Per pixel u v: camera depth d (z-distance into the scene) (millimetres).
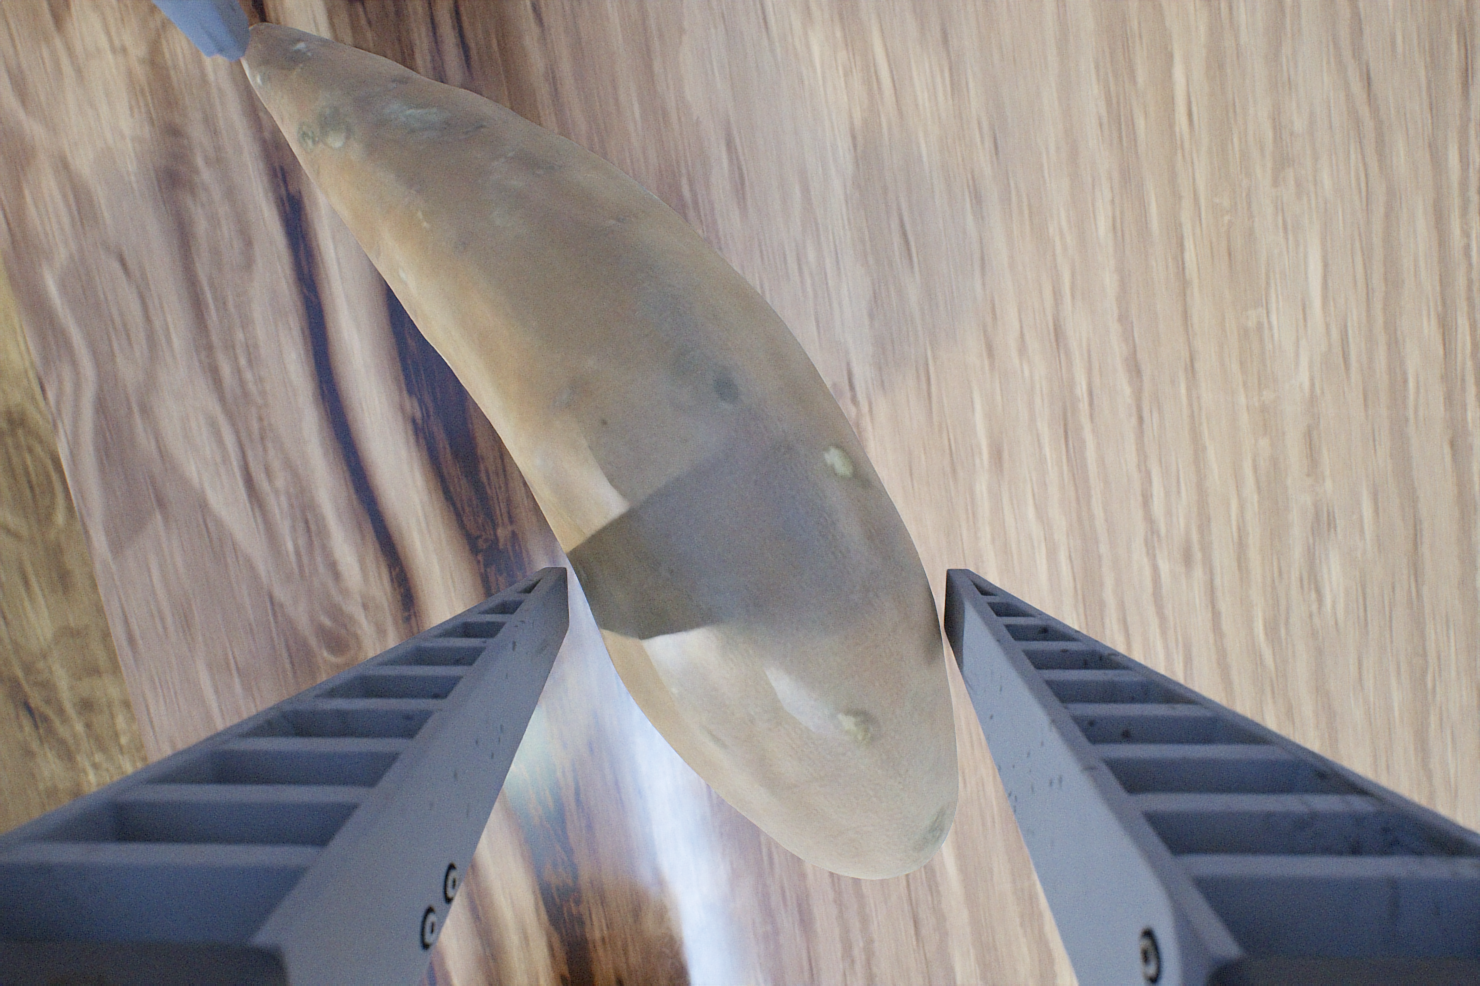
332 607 274
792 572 164
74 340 255
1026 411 302
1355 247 313
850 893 312
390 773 106
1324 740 334
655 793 297
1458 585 336
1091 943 104
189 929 92
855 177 284
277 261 261
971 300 294
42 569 263
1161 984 85
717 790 185
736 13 273
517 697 152
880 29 280
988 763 314
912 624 172
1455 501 331
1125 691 134
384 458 272
